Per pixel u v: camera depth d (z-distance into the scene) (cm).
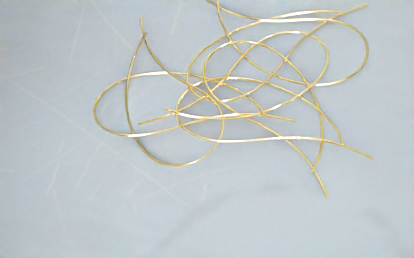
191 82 37.0
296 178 34.0
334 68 36.3
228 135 35.4
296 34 37.5
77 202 34.9
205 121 35.9
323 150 34.4
